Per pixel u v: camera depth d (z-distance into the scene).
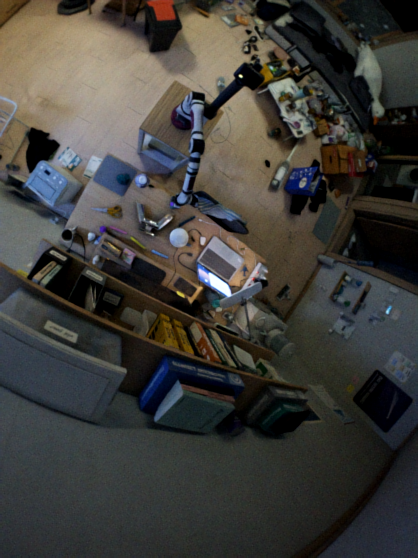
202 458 0.469
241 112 1.923
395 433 1.038
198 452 0.485
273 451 0.617
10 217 1.009
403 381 1.254
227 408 0.531
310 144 2.254
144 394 0.542
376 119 2.019
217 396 0.532
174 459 0.425
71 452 0.294
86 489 0.235
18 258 0.762
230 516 0.299
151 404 0.518
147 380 0.561
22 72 1.088
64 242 1.210
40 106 1.335
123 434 0.421
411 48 0.750
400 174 2.899
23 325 0.299
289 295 2.850
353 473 0.582
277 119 2.045
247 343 1.029
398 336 1.511
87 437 0.353
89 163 1.688
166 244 1.414
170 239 1.348
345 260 2.471
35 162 1.473
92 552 0.107
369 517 0.185
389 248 2.599
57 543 0.090
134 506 0.250
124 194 1.239
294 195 2.368
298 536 0.241
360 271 2.230
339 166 2.147
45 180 1.230
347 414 1.353
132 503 0.255
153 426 0.501
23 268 0.735
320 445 0.764
